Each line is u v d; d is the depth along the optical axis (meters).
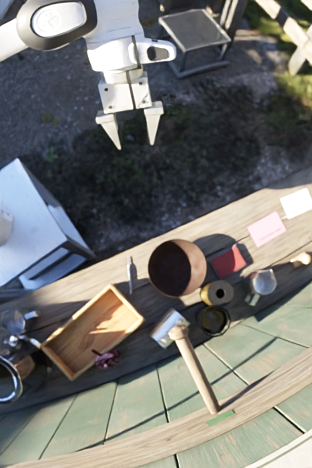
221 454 0.310
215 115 2.031
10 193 1.112
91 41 0.388
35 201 1.107
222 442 0.340
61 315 0.948
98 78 2.081
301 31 1.718
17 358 0.767
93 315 0.940
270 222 1.011
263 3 1.887
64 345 0.919
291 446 0.241
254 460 0.265
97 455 0.387
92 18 0.345
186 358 0.401
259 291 0.968
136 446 0.384
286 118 2.044
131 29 0.377
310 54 1.777
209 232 1.005
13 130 2.000
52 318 0.945
